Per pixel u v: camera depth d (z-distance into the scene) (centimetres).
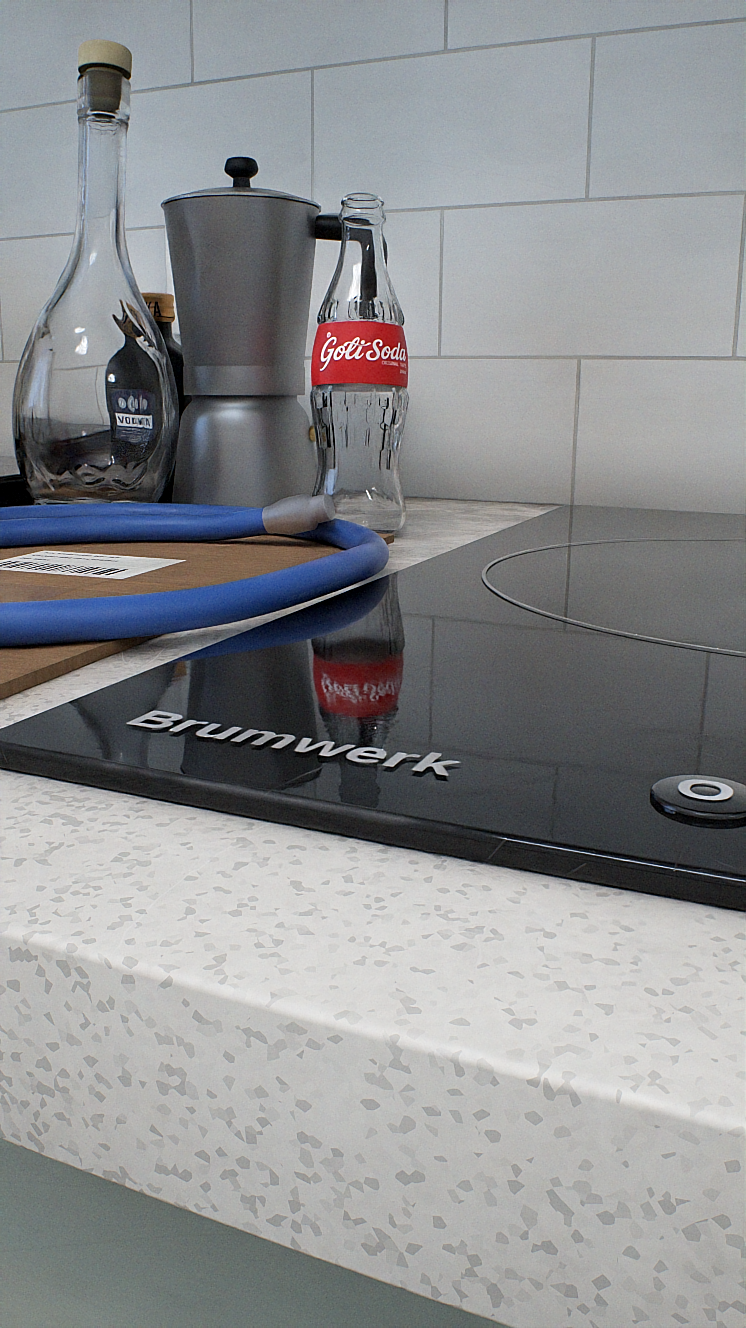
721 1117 11.3
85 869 17.1
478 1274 13.1
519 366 71.2
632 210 66.0
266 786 19.1
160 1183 15.1
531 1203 12.5
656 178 64.9
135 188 79.9
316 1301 19.9
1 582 39.9
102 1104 15.2
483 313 71.3
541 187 67.9
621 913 15.8
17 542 48.3
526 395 71.4
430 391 74.1
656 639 30.5
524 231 69.0
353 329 52.5
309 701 24.4
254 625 34.9
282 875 17.0
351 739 21.8
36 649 29.7
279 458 62.7
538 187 68.0
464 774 19.8
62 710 23.5
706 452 67.5
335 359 52.9
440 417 74.3
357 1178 13.5
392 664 27.7
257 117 74.6
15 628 29.3
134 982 14.3
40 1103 15.7
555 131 66.7
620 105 64.8
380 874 17.0
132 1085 14.8
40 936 15.0
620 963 14.4
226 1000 13.7
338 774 19.8
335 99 72.0
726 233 64.1
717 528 56.5
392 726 22.6
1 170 84.5
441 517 65.0
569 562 44.6
